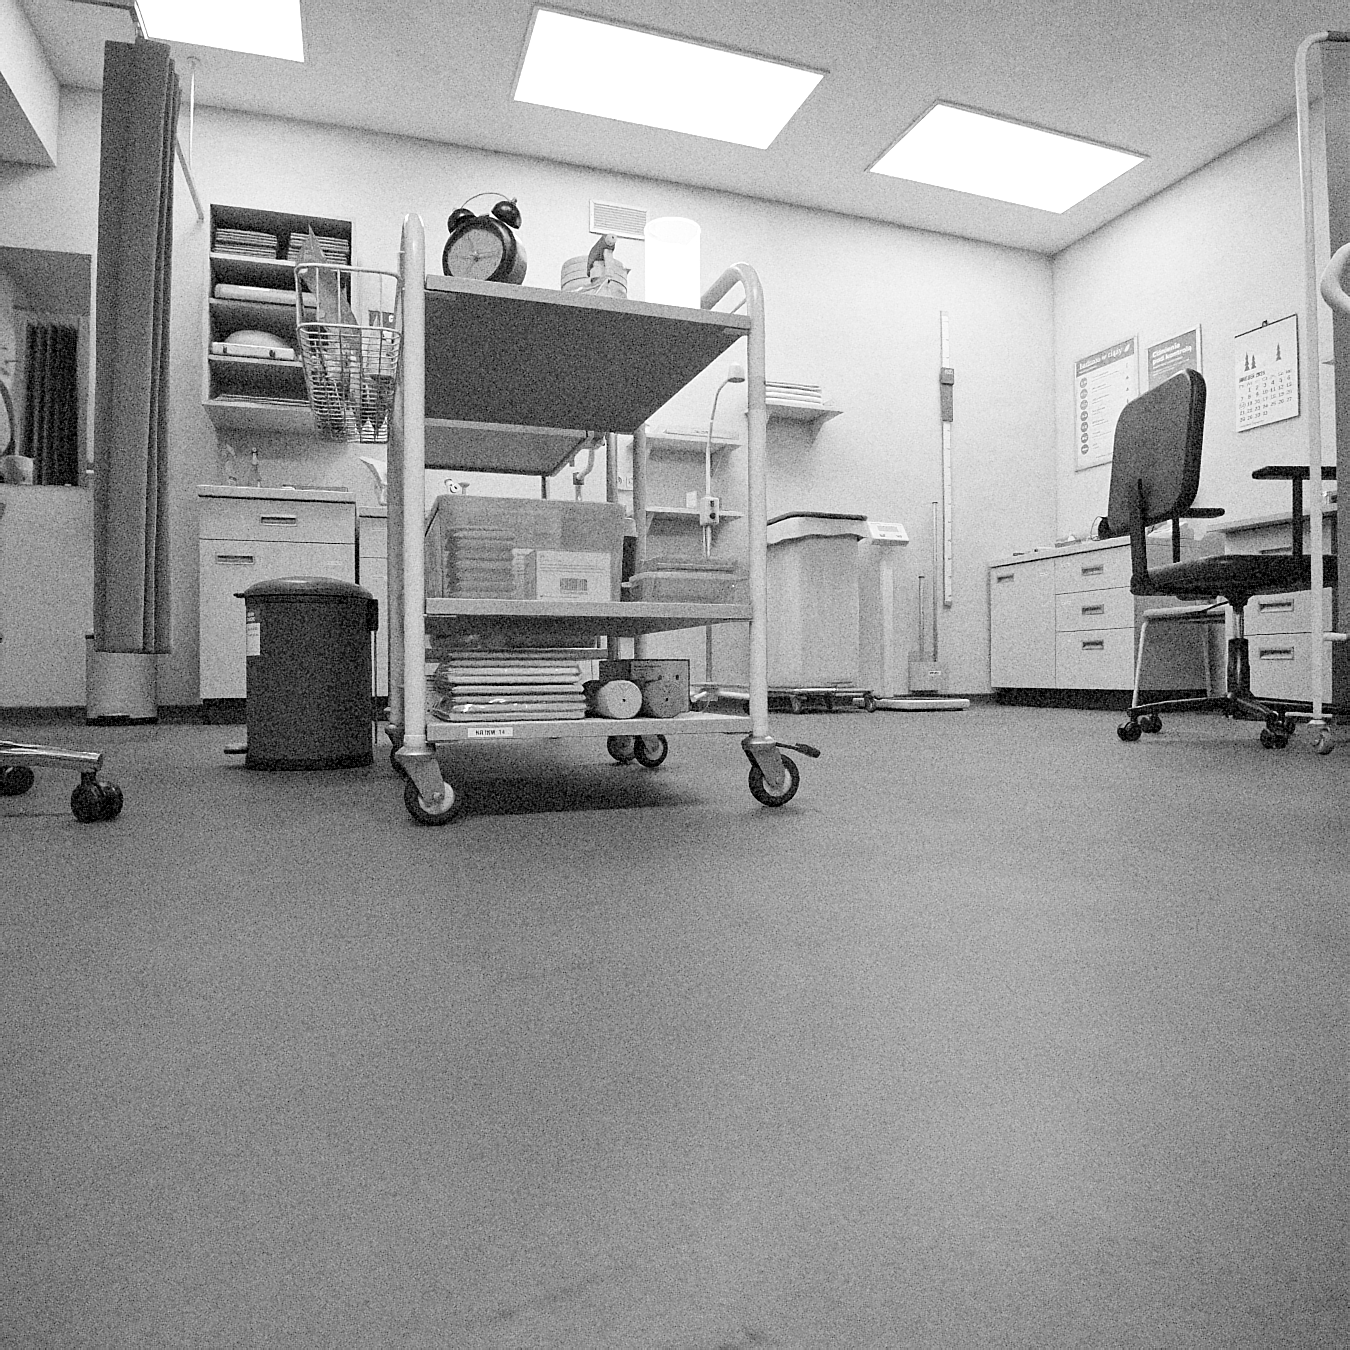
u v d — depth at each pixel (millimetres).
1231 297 4060
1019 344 5067
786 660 4213
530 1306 260
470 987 535
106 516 2561
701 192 4429
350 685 1805
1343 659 3025
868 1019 483
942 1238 291
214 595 3364
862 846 968
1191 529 4162
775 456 4566
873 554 4755
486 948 613
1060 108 3762
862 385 4731
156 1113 375
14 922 666
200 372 3698
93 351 3565
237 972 559
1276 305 3851
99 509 2544
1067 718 3554
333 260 3557
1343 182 1959
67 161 3523
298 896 755
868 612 4746
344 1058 434
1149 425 2399
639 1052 442
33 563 3502
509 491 4126
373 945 618
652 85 3618
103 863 882
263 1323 251
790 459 4593
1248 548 3302
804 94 3678
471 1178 329
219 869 859
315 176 3839
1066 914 686
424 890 778
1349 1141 343
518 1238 293
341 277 3617
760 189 4452
